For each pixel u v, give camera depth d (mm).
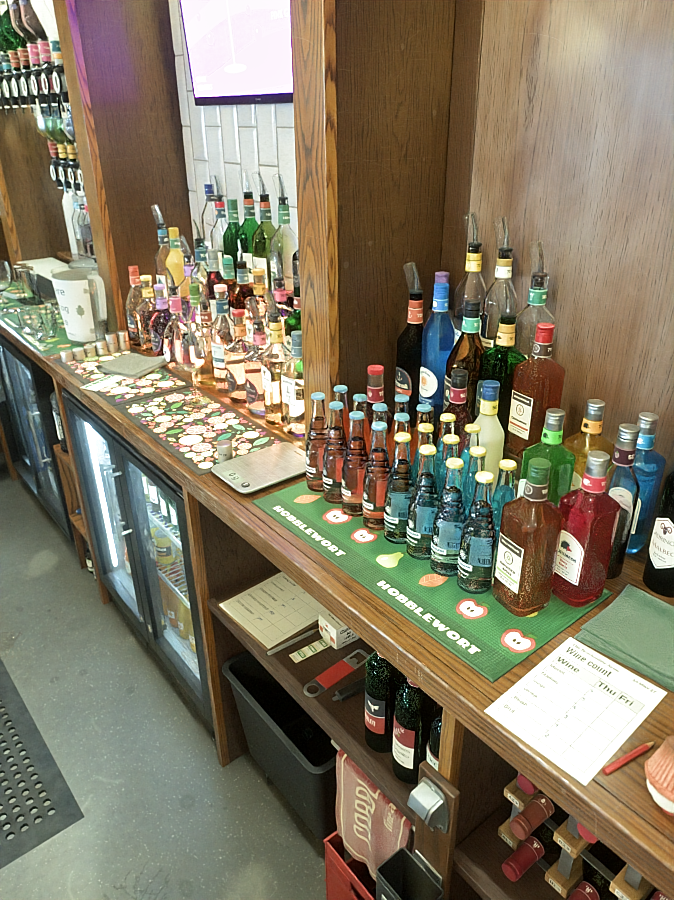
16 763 1984
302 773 1575
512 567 1021
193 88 2010
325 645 1551
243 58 1765
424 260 1465
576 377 1306
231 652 1828
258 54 1710
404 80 1268
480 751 1058
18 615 2585
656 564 1082
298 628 1599
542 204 1256
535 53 1181
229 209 2007
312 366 1445
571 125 1168
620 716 875
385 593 1103
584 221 1200
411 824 1213
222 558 1689
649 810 758
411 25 1235
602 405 1164
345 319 1383
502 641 999
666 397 1174
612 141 1120
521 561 1001
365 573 1152
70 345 2314
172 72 2151
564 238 1241
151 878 1689
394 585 1122
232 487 1425
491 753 1088
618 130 1107
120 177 2163
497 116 1278
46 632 2499
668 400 1173
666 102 1037
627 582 1126
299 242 1352
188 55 1968
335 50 1153
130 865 1718
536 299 1263
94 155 2089
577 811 789
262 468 1462
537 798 1030
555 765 811
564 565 1053
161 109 2169
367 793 1318
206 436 1647
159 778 1943
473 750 1040
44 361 2190
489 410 1228
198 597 1698
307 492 1401
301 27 1166
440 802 1008
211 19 1815
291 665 1498
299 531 1270
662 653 964
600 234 1183
